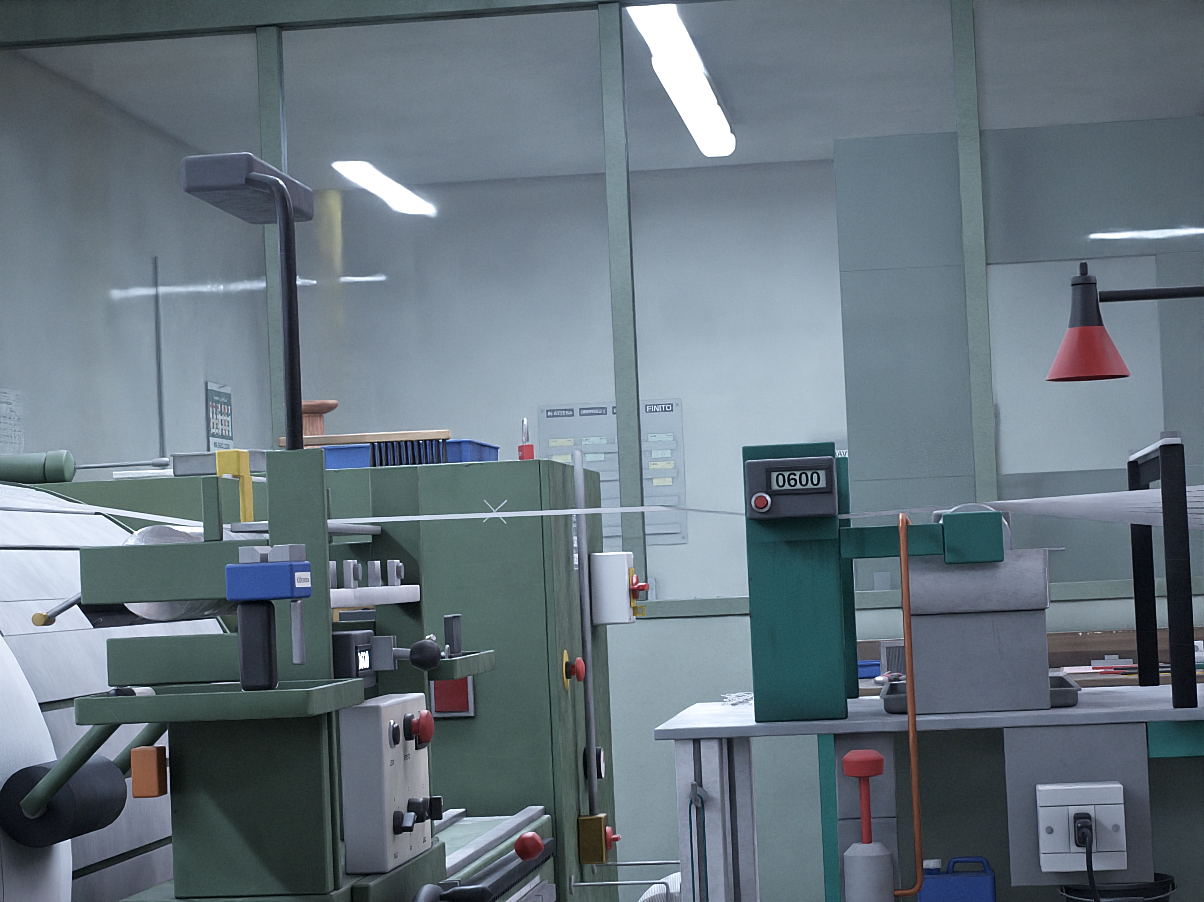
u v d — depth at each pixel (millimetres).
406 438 4674
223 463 2935
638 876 6363
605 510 3077
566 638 4670
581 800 4759
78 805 3046
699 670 6363
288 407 2849
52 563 3786
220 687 2839
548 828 4491
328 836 2808
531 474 4560
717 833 2807
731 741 3262
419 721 3079
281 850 2803
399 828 2996
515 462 4563
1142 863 2755
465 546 4568
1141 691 3117
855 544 2831
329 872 2805
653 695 6373
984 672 2843
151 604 2892
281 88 6575
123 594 2863
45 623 3136
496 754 4550
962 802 6282
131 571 2863
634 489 6416
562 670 4601
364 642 2909
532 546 4555
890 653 5955
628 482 6418
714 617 6363
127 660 2860
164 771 2809
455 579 4568
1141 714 2757
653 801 6365
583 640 4724
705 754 2811
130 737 3649
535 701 4545
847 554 2831
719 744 2818
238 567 2671
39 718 3306
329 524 3080
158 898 2824
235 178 2967
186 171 2974
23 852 3115
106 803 3149
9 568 3592
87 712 2614
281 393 6522
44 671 3424
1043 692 2836
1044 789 2715
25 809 3002
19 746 3177
